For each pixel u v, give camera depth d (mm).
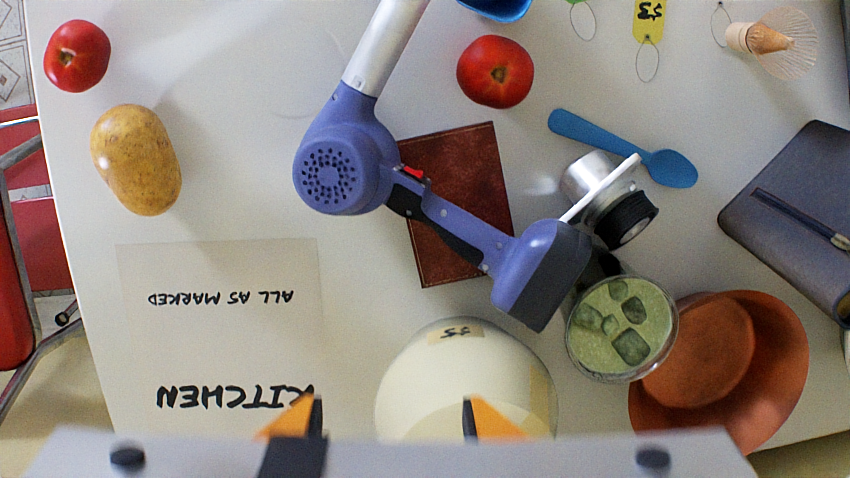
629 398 663
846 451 786
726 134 665
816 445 812
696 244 698
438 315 709
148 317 697
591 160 624
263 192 665
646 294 587
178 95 633
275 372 721
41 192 1454
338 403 735
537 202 678
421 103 646
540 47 634
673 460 114
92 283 685
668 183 671
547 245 560
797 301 724
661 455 112
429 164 656
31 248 1197
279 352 714
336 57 630
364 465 113
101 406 1084
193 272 685
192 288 690
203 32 617
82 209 661
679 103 654
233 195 664
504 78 589
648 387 742
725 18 630
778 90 653
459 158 655
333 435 747
